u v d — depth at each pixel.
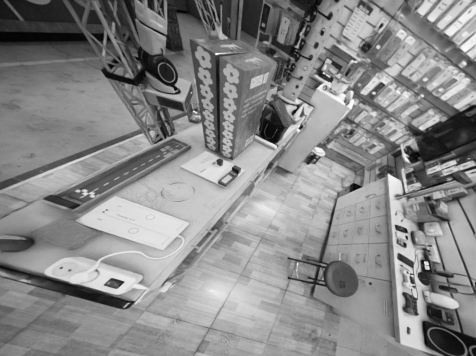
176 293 1.130
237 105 0.406
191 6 3.975
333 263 1.035
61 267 0.298
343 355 1.318
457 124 1.393
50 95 1.553
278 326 1.254
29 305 0.874
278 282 1.430
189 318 1.087
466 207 1.076
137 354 0.924
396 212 1.250
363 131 2.230
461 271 0.897
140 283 0.354
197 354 1.013
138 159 0.497
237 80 0.348
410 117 1.886
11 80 1.488
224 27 4.137
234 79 0.348
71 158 1.330
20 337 0.813
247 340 1.140
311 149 1.705
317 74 1.767
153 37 0.600
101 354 0.878
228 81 0.356
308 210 2.033
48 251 0.327
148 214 0.425
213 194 0.537
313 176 2.449
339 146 2.591
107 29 0.526
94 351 0.874
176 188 0.499
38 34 1.817
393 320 0.789
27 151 1.243
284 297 1.383
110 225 0.382
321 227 1.964
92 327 0.915
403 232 1.152
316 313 1.412
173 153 0.540
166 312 1.060
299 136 1.600
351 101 1.318
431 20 1.161
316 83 1.884
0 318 0.820
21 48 1.709
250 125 0.570
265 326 1.223
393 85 1.651
